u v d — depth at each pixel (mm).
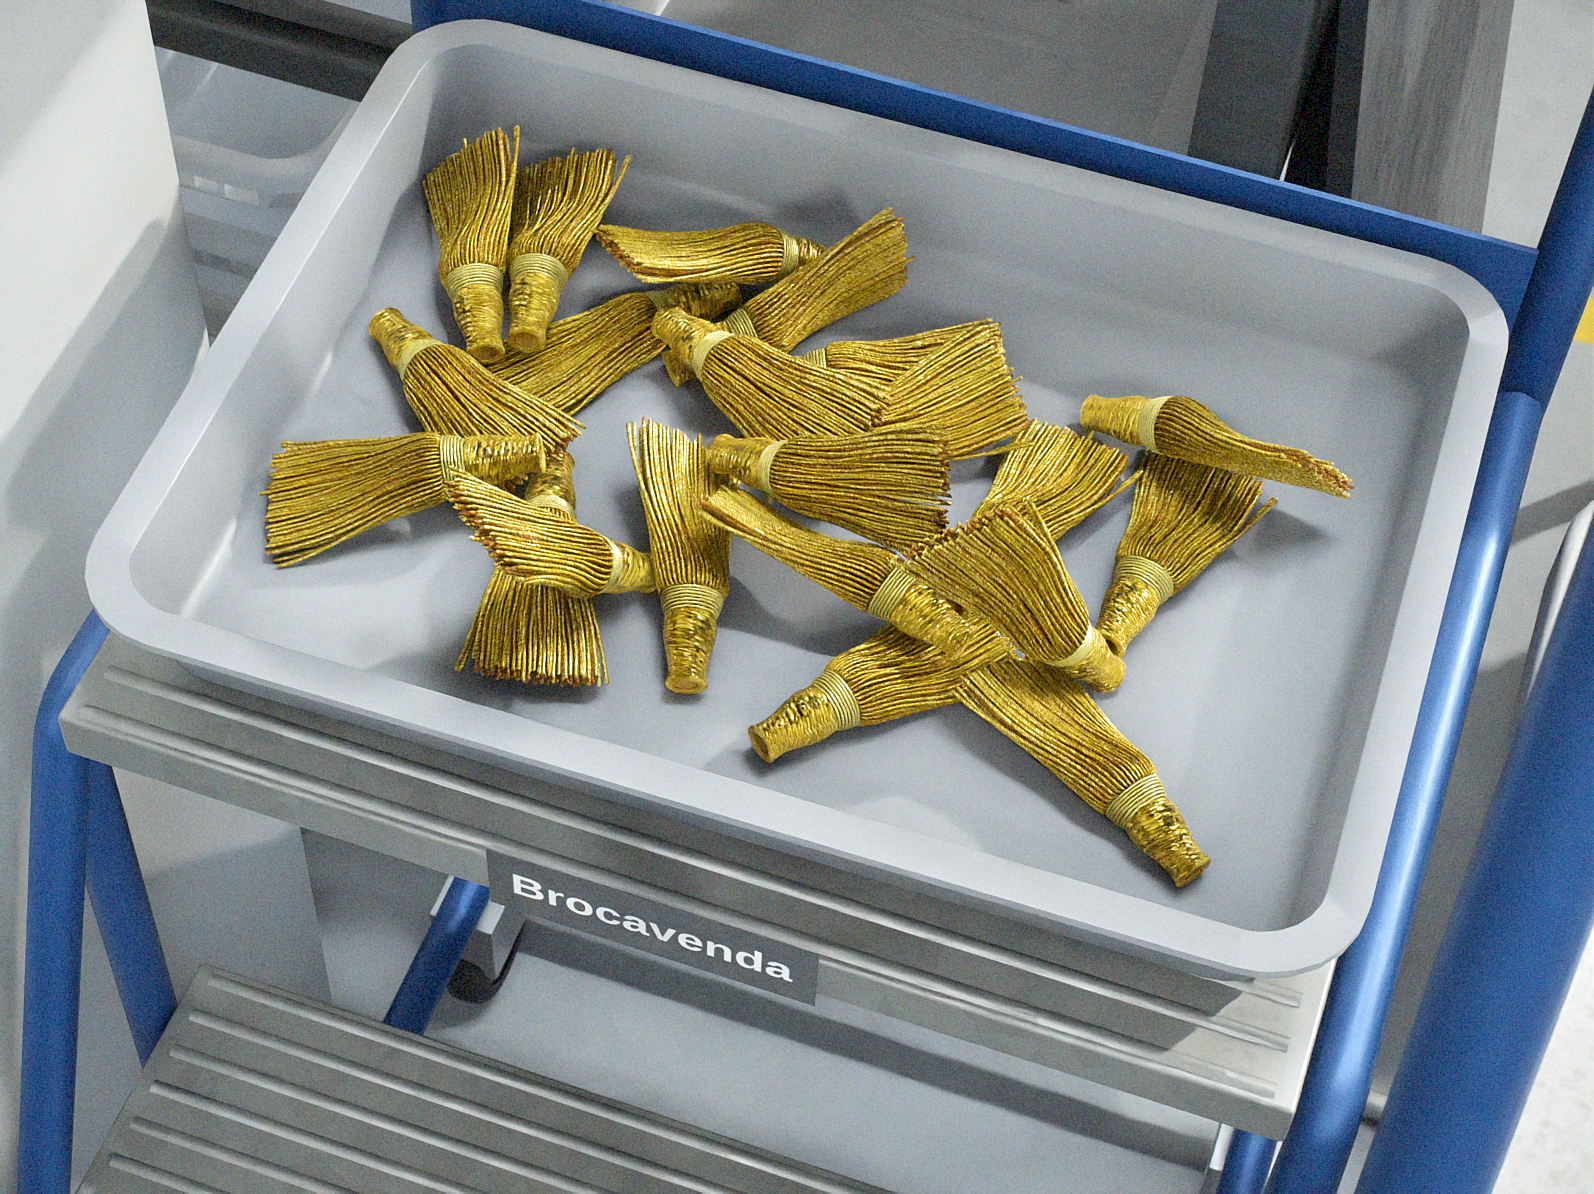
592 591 1022
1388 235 1128
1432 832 1054
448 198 1162
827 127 1152
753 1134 1761
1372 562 1087
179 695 1037
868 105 1168
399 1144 1208
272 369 1087
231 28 1416
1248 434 1124
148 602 1022
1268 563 1087
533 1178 1201
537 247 1128
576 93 1176
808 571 1032
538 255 1125
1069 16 1775
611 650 1051
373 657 1045
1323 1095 984
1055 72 1745
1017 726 1014
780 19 1764
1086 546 1088
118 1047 1428
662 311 1112
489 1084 1226
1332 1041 995
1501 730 1962
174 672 1045
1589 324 2188
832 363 1108
